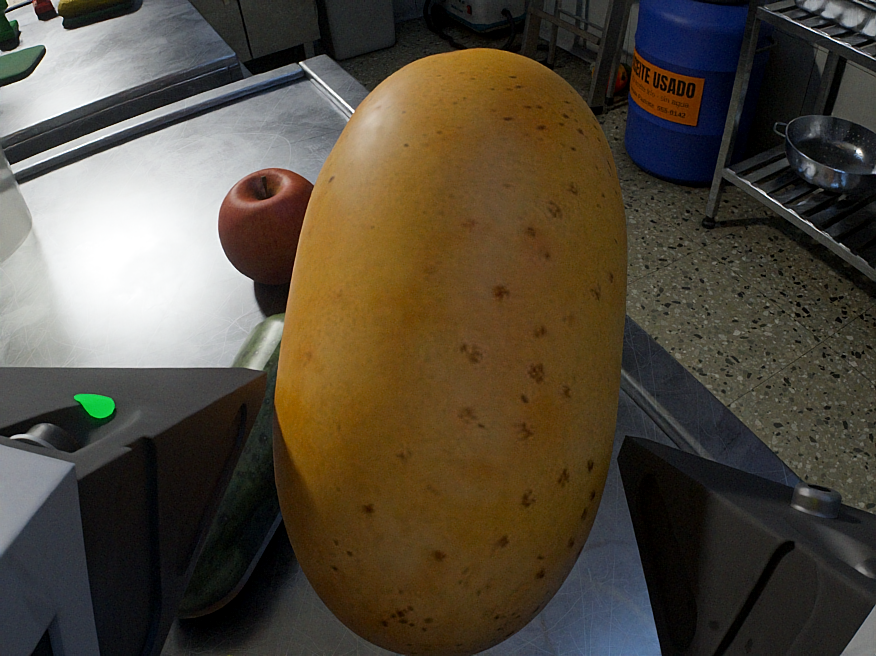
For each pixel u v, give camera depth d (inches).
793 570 2.30
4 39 27.90
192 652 9.23
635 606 9.25
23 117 21.44
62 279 15.81
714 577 2.82
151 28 26.31
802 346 55.26
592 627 9.10
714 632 2.70
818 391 51.72
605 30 77.53
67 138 21.77
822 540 2.58
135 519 2.27
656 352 12.23
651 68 65.96
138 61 23.67
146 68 23.04
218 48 23.57
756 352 55.28
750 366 54.28
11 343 14.31
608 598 9.38
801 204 56.89
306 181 14.25
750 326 57.45
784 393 51.96
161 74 22.42
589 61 97.30
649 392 11.60
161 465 2.39
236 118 20.93
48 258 16.51
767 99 72.31
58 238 17.12
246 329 13.99
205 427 2.94
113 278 15.63
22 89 23.43
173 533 2.67
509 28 108.81
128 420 2.51
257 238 13.44
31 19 30.56
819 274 61.41
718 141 67.88
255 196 14.04
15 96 23.02
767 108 72.89
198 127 20.77
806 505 2.85
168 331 14.14
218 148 19.63
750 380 53.24
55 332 14.44
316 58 23.02
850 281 60.39
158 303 14.82
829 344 55.11
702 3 59.42
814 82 65.43
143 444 2.25
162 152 19.84
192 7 27.68
